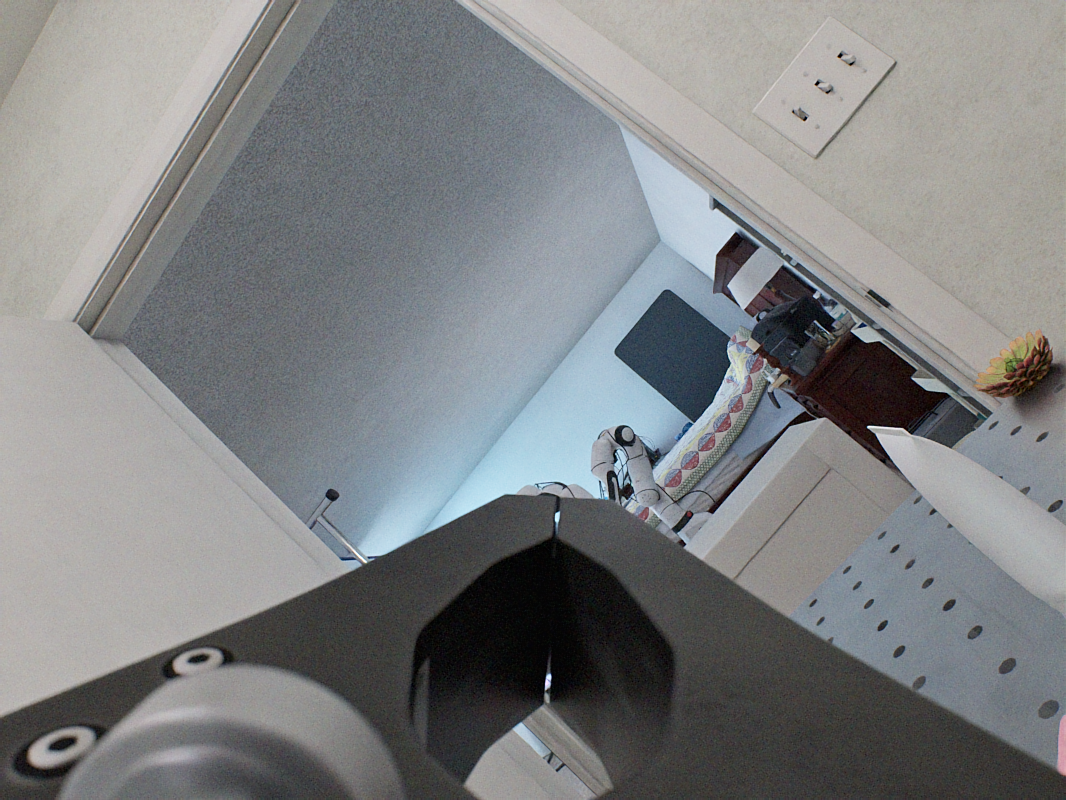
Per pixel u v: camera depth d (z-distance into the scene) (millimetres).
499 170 3215
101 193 1245
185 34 1181
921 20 891
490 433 7695
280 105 1858
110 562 860
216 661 55
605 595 82
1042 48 858
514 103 2882
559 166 3777
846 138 922
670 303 7570
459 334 4422
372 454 4728
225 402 2706
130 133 1221
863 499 1635
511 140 3098
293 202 2187
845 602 654
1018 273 878
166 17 1189
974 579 495
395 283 3173
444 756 72
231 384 2649
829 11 919
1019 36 863
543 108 3129
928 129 896
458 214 3195
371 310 3170
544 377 7946
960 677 427
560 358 7914
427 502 7568
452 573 77
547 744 475
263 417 3053
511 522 97
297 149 2031
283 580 1065
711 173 969
